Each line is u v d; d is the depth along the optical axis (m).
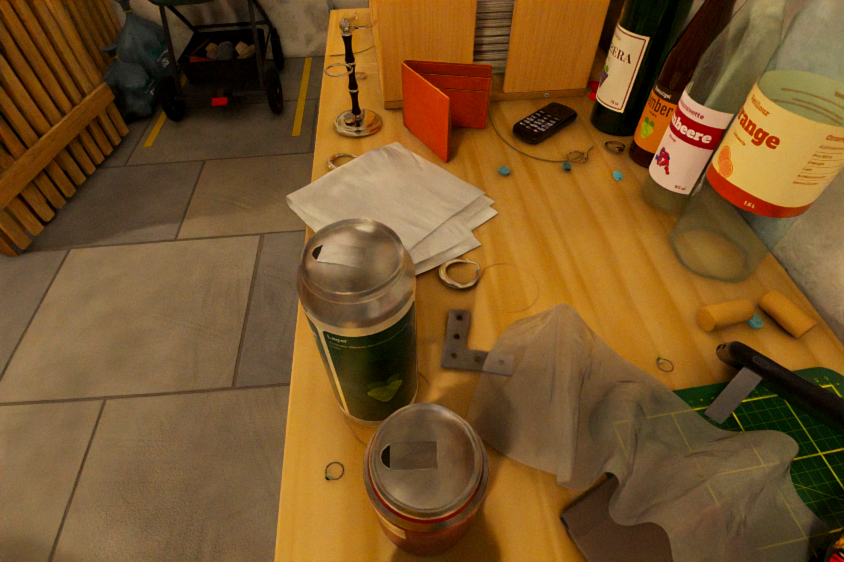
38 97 1.673
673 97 0.478
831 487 0.305
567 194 0.520
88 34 2.179
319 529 0.298
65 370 1.361
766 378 0.308
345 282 0.223
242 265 1.638
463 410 0.352
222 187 1.935
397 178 0.527
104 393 1.311
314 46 2.742
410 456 0.218
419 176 0.531
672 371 0.371
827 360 0.375
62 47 1.760
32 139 1.662
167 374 1.351
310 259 0.233
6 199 1.554
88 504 1.110
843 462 0.316
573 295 0.424
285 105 2.383
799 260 0.432
